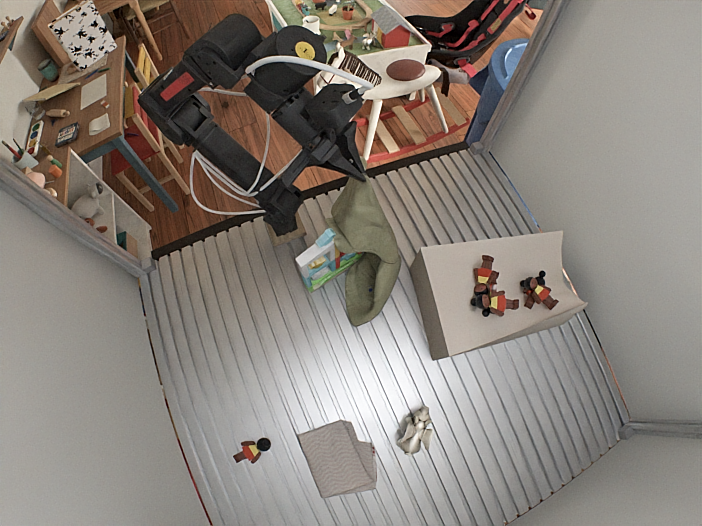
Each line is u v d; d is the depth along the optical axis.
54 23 0.982
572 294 0.672
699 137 0.332
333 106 0.311
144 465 0.467
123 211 1.478
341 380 0.691
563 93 0.561
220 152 0.555
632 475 0.473
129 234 1.534
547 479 0.609
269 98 0.349
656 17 0.305
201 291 0.740
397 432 0.644
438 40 2.121
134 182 1.827
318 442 0.620
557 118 0.608
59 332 0.397
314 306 0.743
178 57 2.263
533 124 0.685
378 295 0.655
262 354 0.693
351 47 1.616
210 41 0.292
